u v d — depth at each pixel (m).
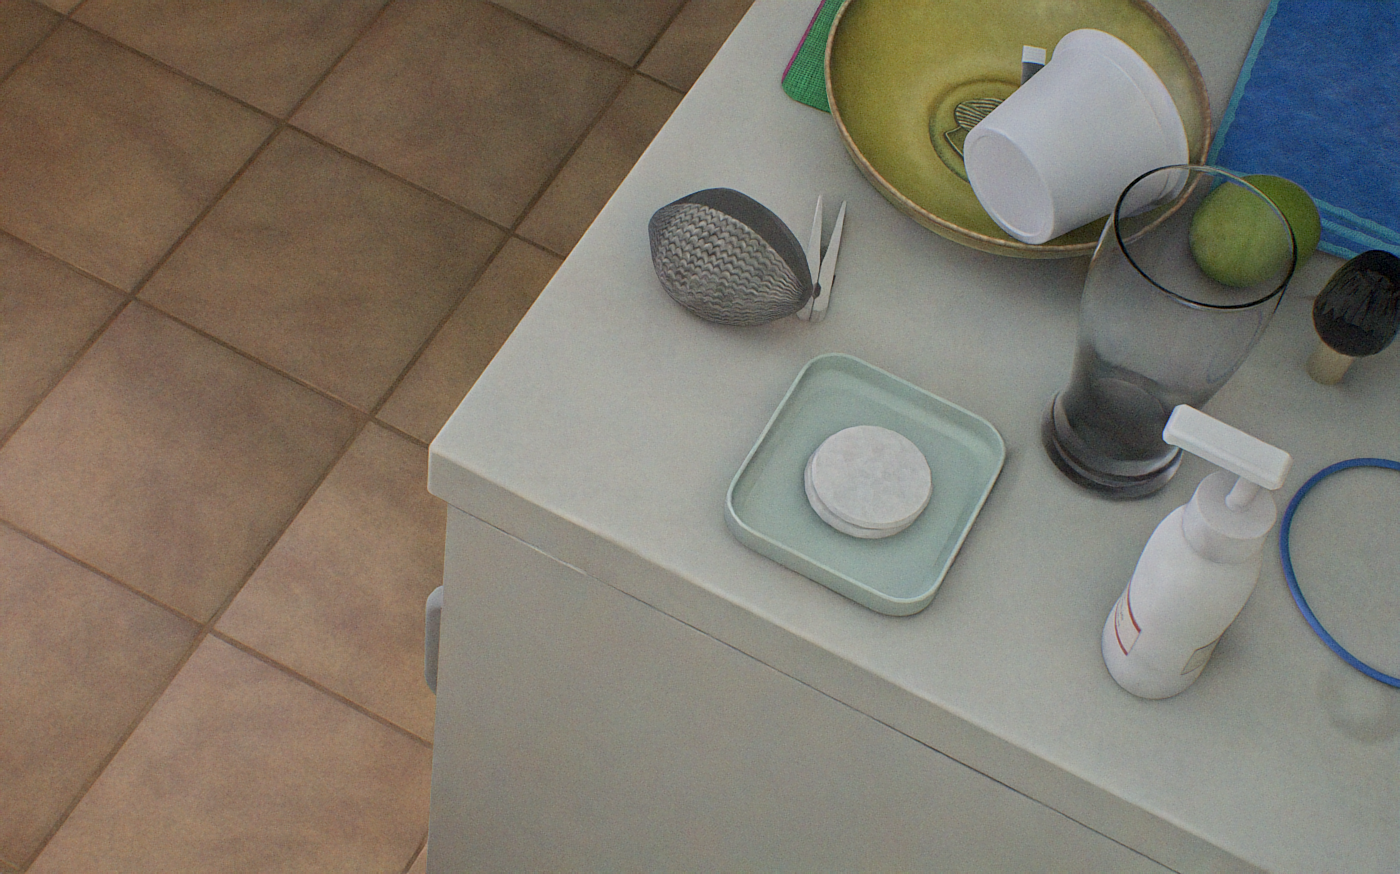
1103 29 1.207
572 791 1.244
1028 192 1.085
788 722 1.079
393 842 1.861
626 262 1.123
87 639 1.929
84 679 1.908
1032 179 1.076
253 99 2.293
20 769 1.855
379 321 2.157
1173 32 1.184
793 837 1.163
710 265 1.067
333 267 2.186
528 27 2.399
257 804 1.865
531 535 1.062
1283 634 1.049
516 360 1.080
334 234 2.209
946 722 1.013
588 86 2.363
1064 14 1.211
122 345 2.104
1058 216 1.078
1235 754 1.010
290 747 1.897
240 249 2.184
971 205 1.153
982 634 1.028
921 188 1.150
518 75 2.359
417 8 2.394
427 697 1.940
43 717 1.883
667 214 1.090
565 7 2.423
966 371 1.112
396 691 1.939
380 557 2.011
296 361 2.119
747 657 1.052
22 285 2.127
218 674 1.927
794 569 1.028
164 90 2.285
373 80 2.329
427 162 2.276
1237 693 1.028
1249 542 0.931
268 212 2.214
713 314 1.082
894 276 1.140
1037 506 1.072
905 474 1.049
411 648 1.964
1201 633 0.969
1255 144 1.214
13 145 2.220
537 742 1.220
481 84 2.345
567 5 2.425
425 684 1.946
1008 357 1.120
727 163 1.168
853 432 1.059
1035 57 1.160
